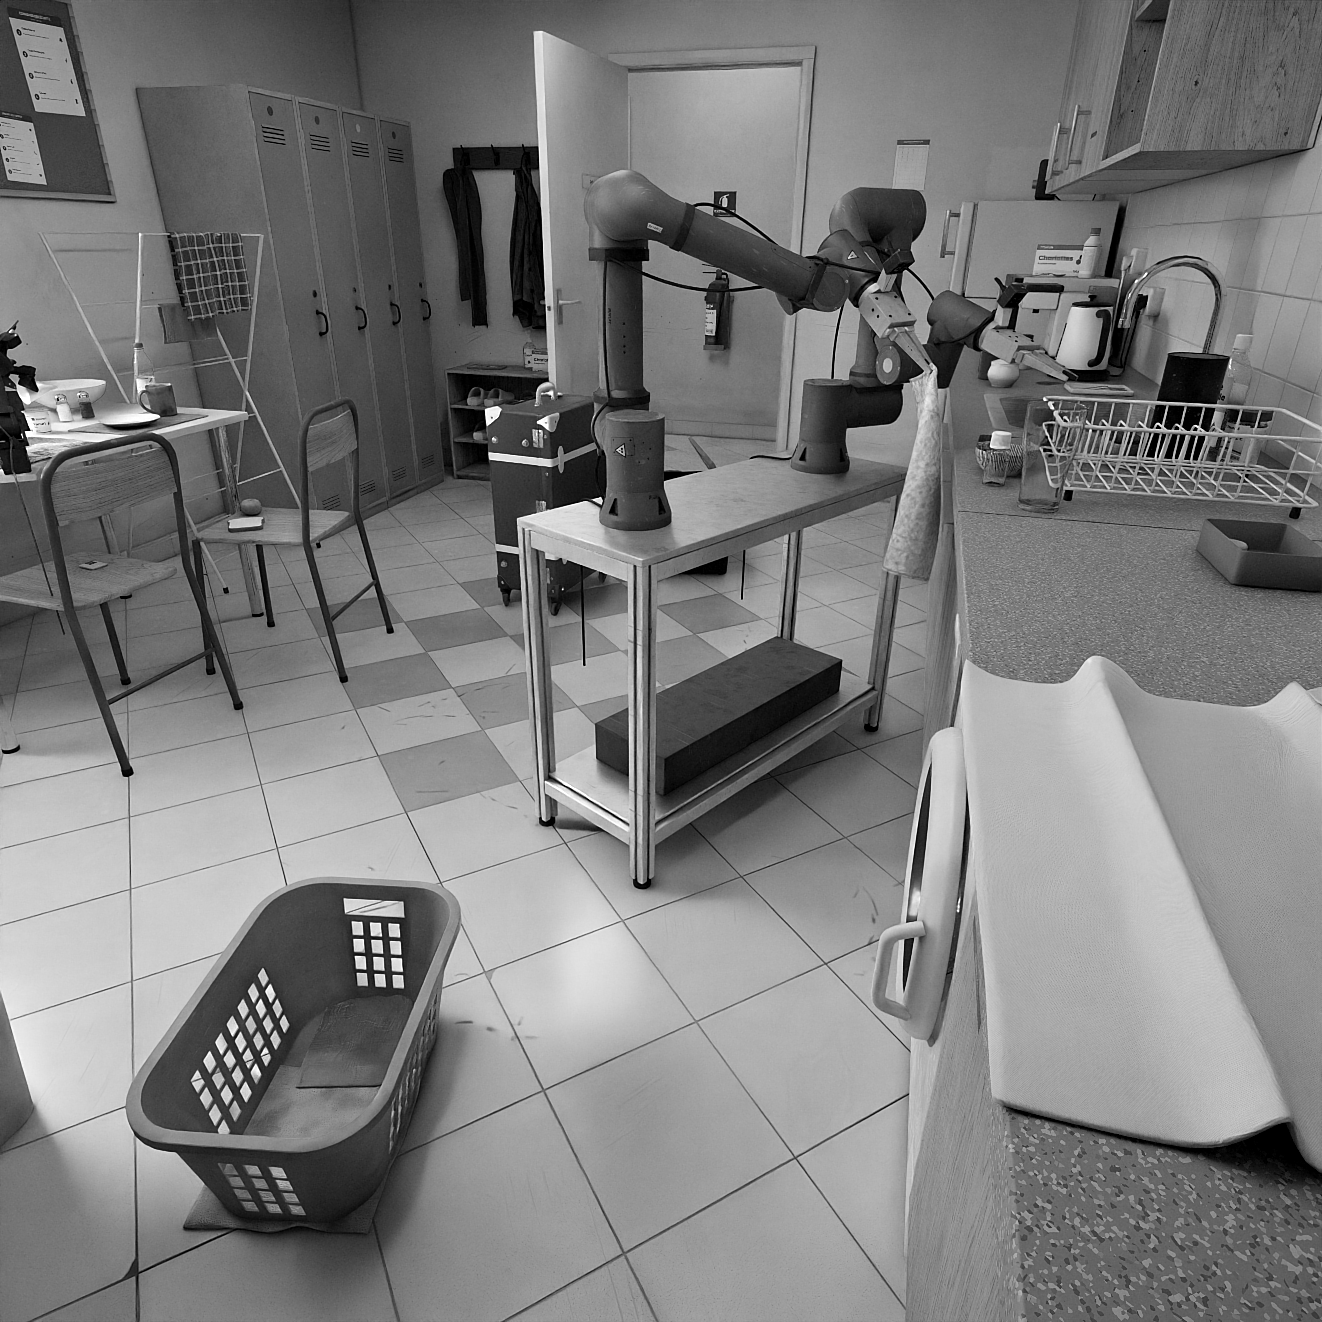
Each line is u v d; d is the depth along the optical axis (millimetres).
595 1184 1326
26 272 3099
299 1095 1448
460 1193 1311
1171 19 1749
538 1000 1645
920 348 1696
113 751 2418
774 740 2218
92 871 1963
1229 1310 348
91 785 2268
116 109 3351
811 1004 1643
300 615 3295
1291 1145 413
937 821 1123
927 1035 1173
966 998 881
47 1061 1512
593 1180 1332
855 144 4182
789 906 1885
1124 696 771
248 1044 1421
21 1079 1388
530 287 4719
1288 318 1766
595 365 4508
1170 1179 397
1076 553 1199
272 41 4061
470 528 4302
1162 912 530
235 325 3725
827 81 4108
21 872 1957
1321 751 697
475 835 2096
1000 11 3828
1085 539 1256
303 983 1577
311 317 3821
